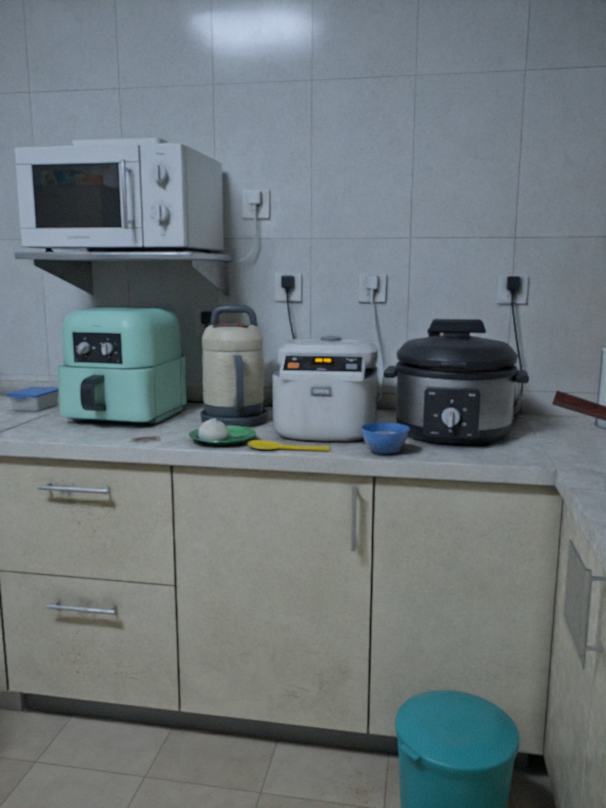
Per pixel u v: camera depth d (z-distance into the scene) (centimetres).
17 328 234.8
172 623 179.7
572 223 197.8
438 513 161.5
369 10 196.7
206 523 172.6
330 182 207.5
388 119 201.3
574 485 140.7
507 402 172.0
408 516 163.0
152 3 206.9
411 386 173.2
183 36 207.1
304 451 166.0
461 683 168.5
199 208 189.4
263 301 218.0
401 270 208.6
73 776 175.4
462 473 156.3
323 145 205.8
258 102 206.8
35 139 221.2
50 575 183.8
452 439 169.9
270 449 165.9
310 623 172.7
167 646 181.3
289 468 163.4
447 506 160.8
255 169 210.7
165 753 183.7
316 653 174.0
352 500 160.9
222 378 187.7
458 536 161.7
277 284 215.0
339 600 170.1
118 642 183.7
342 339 196.5
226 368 187.0
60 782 173.4
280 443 173.5
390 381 215.6
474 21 192.5
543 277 201.9
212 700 181.9
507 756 137.2
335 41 199.8
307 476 165.5
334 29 199.3
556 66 191.0
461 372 166.6
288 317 217.5
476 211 201.7
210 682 181.0
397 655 170.2
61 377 189.7
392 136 201.9
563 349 204.7
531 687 165.5
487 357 165.9
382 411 212.7
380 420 200.1
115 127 215.9
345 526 166.2
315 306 215.3
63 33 213.3
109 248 191.3
